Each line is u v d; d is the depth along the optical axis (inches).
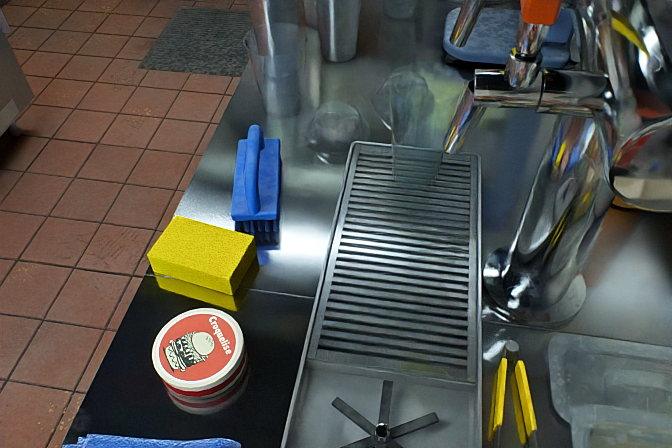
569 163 19.86
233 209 28.35
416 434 22.01
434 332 25.04
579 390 23.44
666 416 22.69
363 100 36.88
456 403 22.84
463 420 22.37
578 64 19.05
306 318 25.83
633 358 24.41
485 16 41.71
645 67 14.08
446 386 23.06
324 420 22.40
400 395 23.08
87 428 22.47
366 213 28.68
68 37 110.34
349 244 27.49
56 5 118.95
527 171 32.29
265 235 29.17
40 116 93.70
